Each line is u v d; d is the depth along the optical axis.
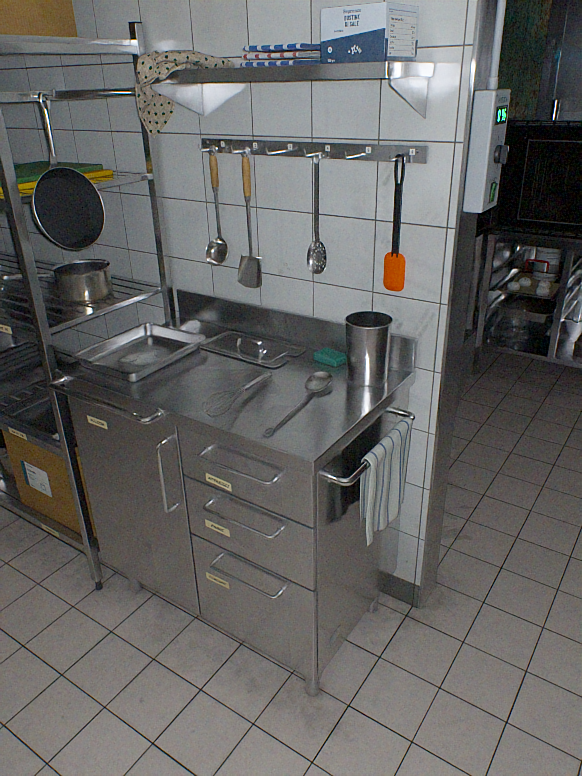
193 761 1.654
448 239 1.540
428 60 1.403
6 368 2.237
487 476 2.788
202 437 1.537
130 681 1.882
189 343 1.922
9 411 2.150
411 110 1.468
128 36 1.860
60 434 1.921
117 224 2.215
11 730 1.747
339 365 1.757
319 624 1.606
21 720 1.774
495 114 1.393
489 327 3.910
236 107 1.741
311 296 1.850
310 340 1.876
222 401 1.586
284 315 1.896
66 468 1.986
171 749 1.686
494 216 3.293
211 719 1.762
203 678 1.883
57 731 1.741
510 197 3.210
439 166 1.483
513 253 3.974
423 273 1.614
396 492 1.662
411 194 1.549
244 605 1.725
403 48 1.318
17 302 2.038
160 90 1.657
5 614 2.131
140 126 1.972
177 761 1.657
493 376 3.704
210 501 1.610
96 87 2.014
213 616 1.844
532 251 3.942
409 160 1.511
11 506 2.364
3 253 2.638
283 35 1.578
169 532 1.800
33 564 2.350
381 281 1.695
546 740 1.682
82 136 2.141
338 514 1.537
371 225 1.645
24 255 1.656
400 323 1.712
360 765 1.633
